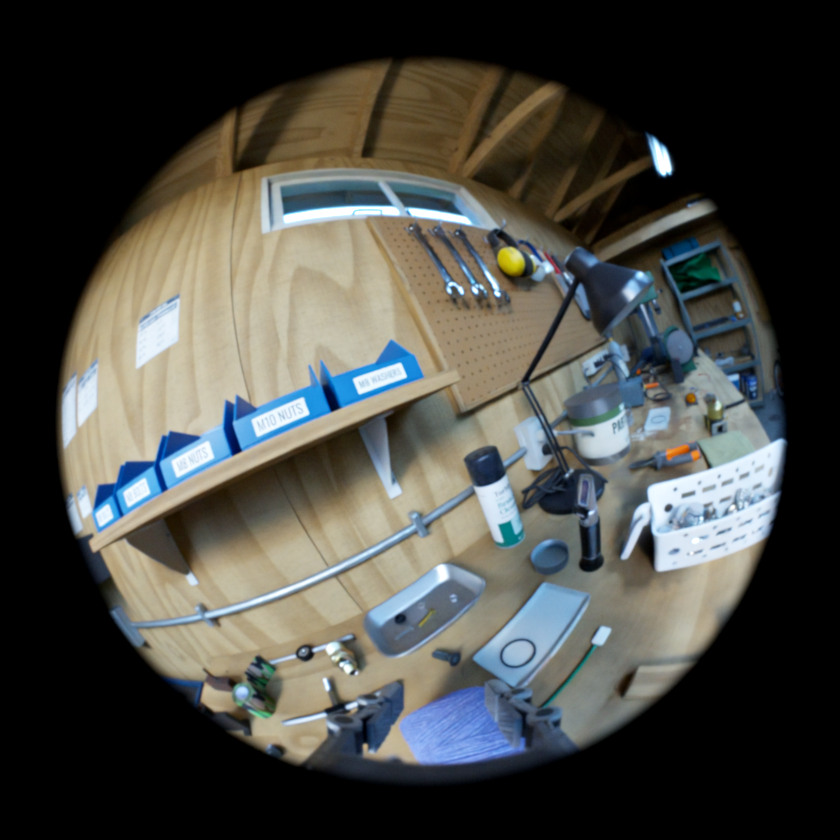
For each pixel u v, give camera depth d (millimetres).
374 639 226
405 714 100
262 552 276
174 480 135
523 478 528
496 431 505
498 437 506
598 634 116
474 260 537
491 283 491
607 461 439
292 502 315
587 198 852
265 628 235
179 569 171
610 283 190
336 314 383
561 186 927
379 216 425
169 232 169
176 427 232
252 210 297
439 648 206
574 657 109
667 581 107
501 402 523
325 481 344
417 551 392
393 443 401
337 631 276
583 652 108
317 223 377
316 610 291
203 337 265
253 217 301
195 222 214
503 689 60
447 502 413
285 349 338
